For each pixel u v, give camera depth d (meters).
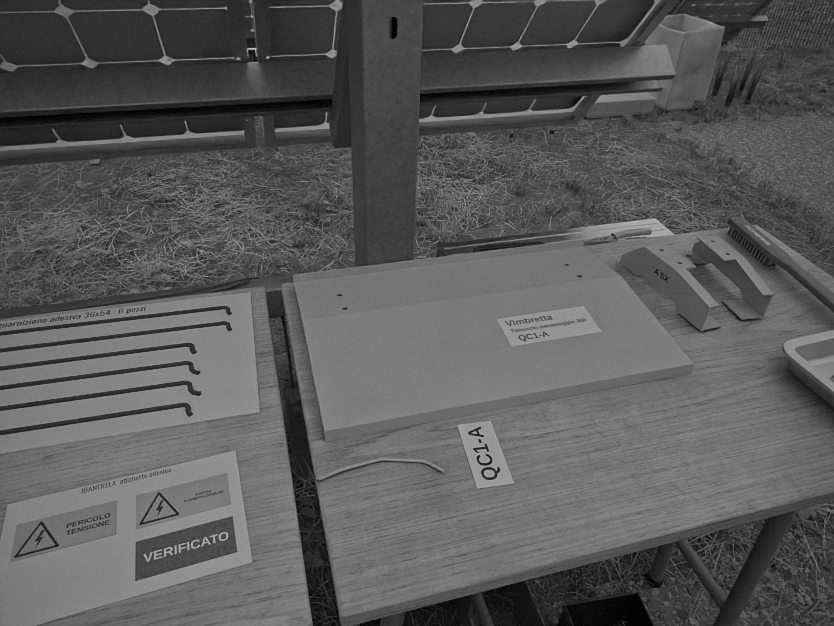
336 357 0.638
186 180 2.754
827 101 4.043
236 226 2.489
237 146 1.712
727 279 0.819
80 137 1.597
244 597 0.453
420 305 0.707
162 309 0.727
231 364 0.654
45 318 0.706
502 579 0.478
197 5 1.237
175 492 0.523
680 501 0.533
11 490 0.521
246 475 0.541
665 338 0.687
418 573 0.472
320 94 1.388
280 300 1.033
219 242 2.385
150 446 0.563
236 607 0.447
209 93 1.335
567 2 1.444
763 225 2.607
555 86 1.608
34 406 0.597
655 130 3.514
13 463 0.544
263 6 1.221
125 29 1.263
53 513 0.504
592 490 0.539
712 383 0.655
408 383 0.616
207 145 1.680
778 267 0.847
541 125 1.934
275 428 0.585
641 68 1.585
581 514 0.519
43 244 2.333
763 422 0.611
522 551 0.490
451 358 0.646
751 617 1.263
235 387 0.626
